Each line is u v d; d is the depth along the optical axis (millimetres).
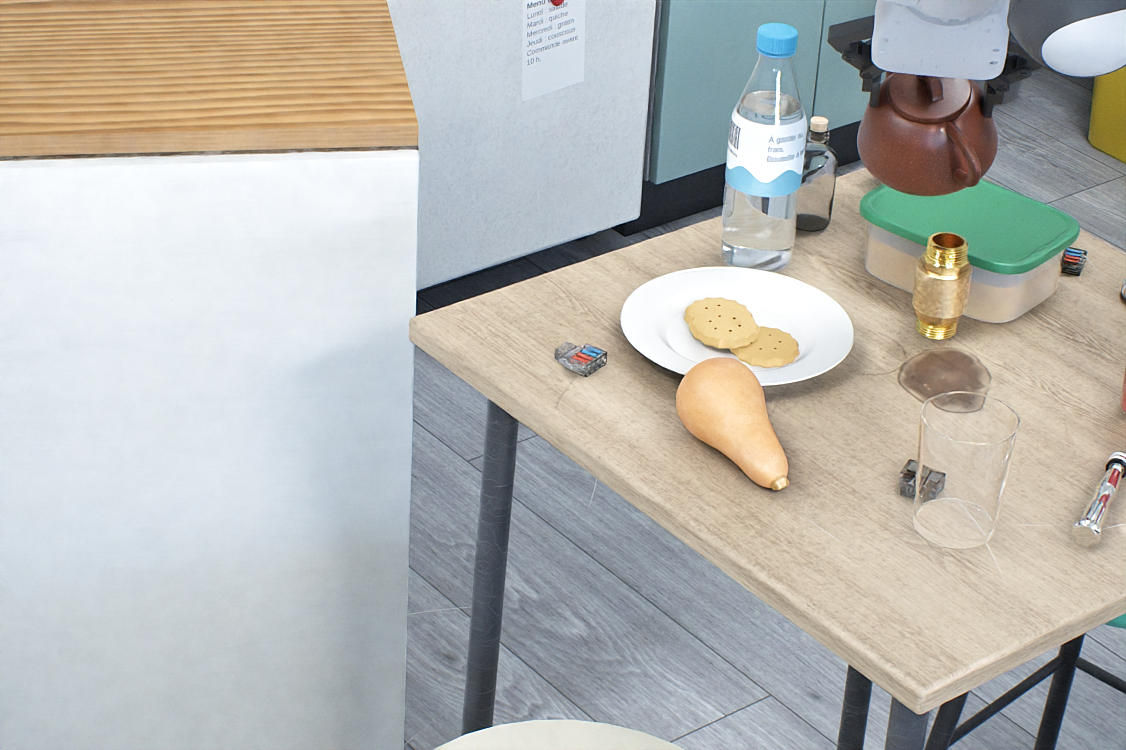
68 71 2454
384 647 2668
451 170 3543
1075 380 2156
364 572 2616
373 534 2594
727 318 2168
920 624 1857
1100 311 2257
